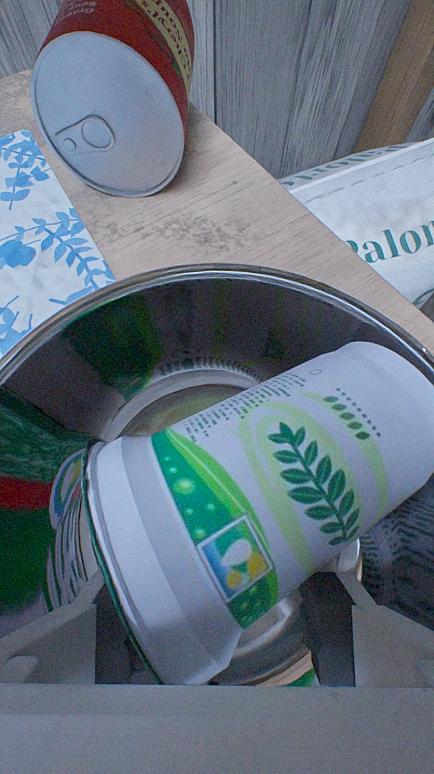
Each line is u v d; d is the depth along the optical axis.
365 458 0.081
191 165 0.241
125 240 0.213
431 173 0.485
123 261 0.206
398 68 0.634
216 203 0.224
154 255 0.207
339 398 0.087
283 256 0.204
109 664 0.074
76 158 0.206
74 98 0.175
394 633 0.064
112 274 0.200
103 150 0.199
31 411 0.126
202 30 0.426
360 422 0.083
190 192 0.229
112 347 0.141
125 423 0.151
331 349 0.137
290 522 0.075
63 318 0.123
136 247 0.210
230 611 0.072
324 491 0.078
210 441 0.084
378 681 0.067
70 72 0.164
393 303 0.189
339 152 0.784
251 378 0.157
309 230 0.213
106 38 0.149
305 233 0.212
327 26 0.519
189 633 0.065
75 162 0.208
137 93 0.172
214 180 0.234
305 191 0.432
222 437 0.084
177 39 0.187
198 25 0.419
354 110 0.701
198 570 0.069
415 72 0.614
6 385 0.116
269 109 0.581
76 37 0.149
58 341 0.125
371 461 0.081
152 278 0.129
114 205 0.226
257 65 0.506
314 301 0.129
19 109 0.274
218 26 0.435
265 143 0.637
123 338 0.141
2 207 0.226
